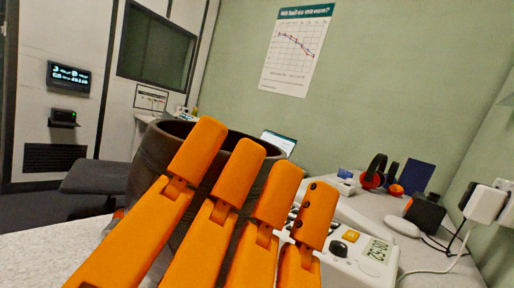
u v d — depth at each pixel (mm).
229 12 2223
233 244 134
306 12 1679
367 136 1397
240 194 86
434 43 1203
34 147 1593
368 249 280
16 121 1490
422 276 362
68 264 204
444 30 1180
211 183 123
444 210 547
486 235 494
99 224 265
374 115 1374
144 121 1879
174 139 126
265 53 1924
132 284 55
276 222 86
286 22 1790
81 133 1773
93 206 1697
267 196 89
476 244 522
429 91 1209
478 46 1101
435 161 1187
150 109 2126
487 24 1086
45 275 190
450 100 1156
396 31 1312
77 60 1609
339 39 1520
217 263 68
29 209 1492
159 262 133
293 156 1731
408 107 1266
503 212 353
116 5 1669
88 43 1622
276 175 93
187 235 71
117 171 1373
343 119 1493
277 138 1533
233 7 2188
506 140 645
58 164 1731
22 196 1600
